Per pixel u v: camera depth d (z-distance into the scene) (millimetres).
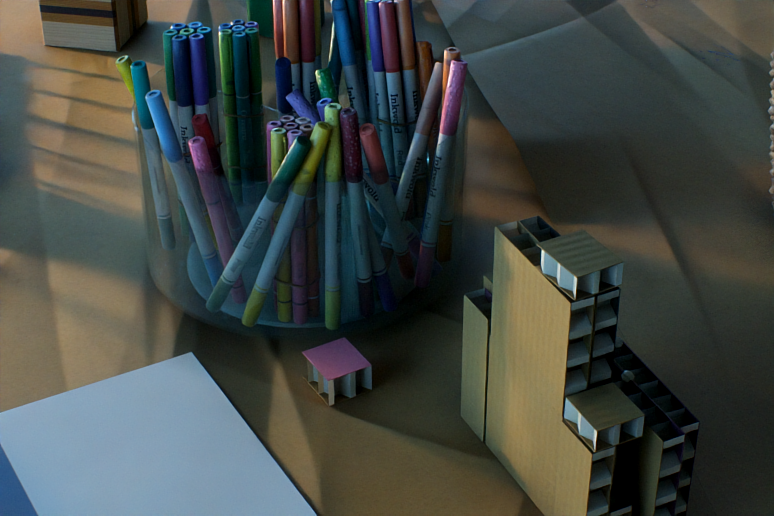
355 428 1063
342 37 1237
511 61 1524
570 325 887
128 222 1303
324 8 1689
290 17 1213
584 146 1376
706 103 1482
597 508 918
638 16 1663
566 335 887
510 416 995
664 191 1333
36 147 1421
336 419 1071
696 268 1230
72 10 1582
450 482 1013
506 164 1381
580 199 1316
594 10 1674
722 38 1613
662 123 1437
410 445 1046
